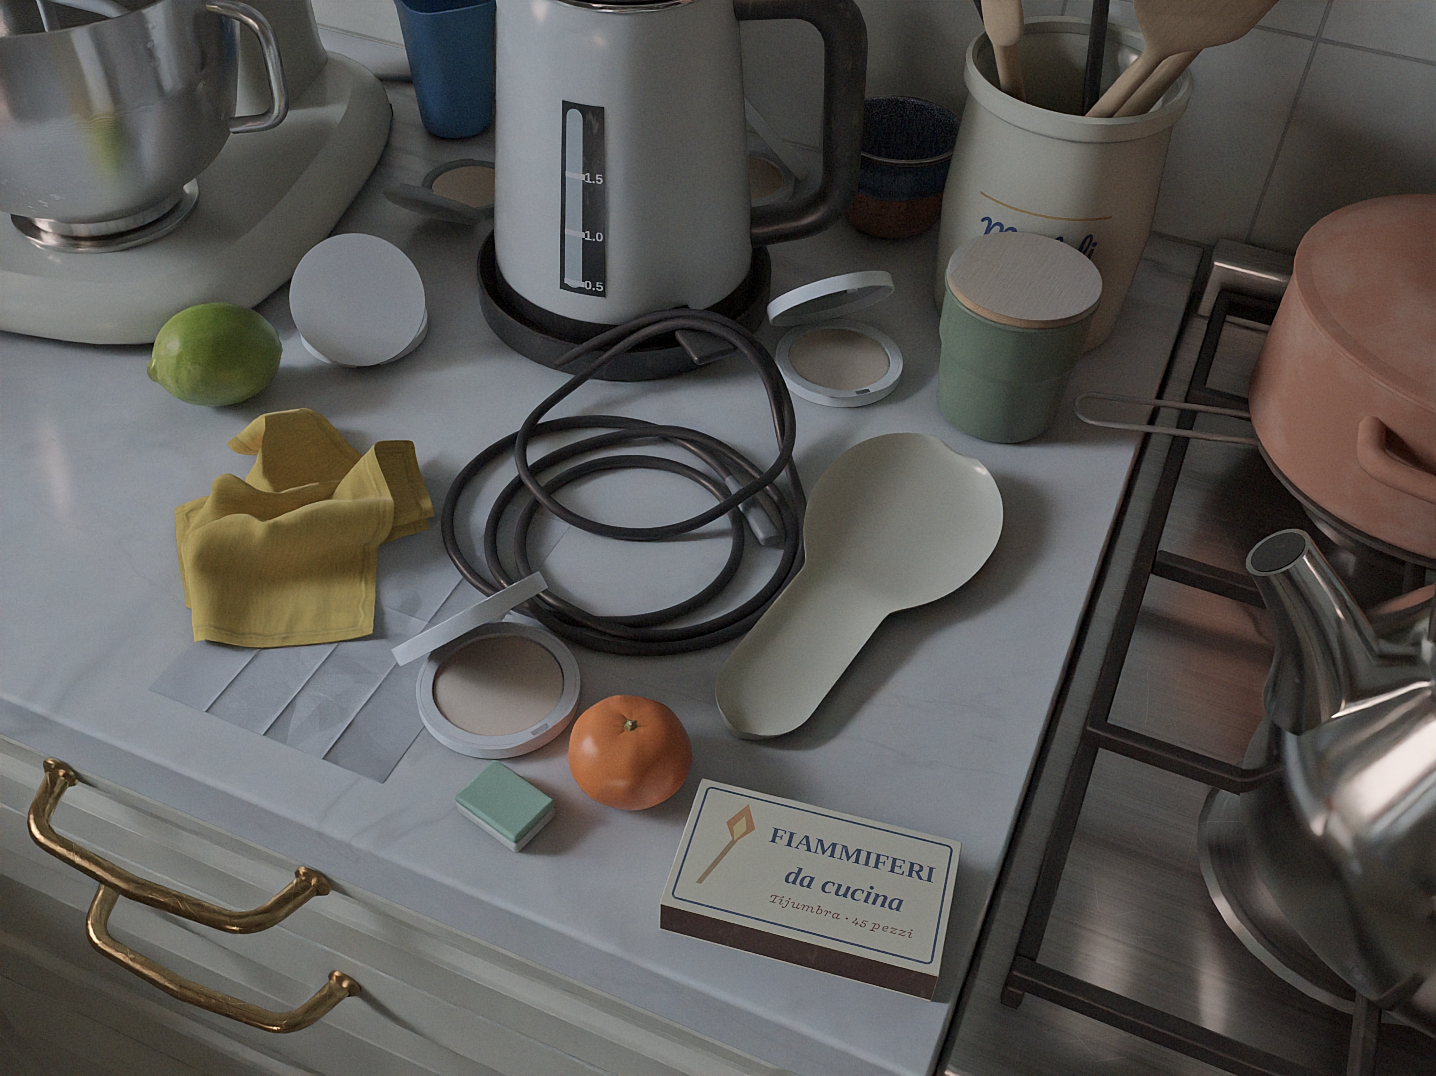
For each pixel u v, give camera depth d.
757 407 0.814
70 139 0.741
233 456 0.769
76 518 0.732
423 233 0.927
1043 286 0.749
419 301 0.816
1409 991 0.539
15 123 0.726
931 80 0.952
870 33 0.948
